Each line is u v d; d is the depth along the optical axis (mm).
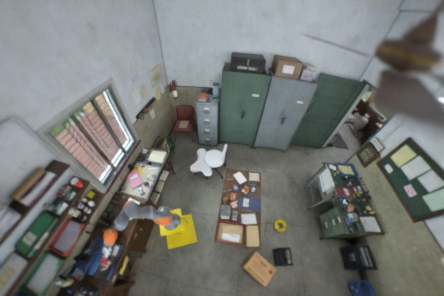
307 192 2889
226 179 2344
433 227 1058
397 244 1369
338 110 2858
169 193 2933
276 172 3289
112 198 2010
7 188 811
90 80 1447
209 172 2961
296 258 2029
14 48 753
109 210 1844
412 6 1333
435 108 158
